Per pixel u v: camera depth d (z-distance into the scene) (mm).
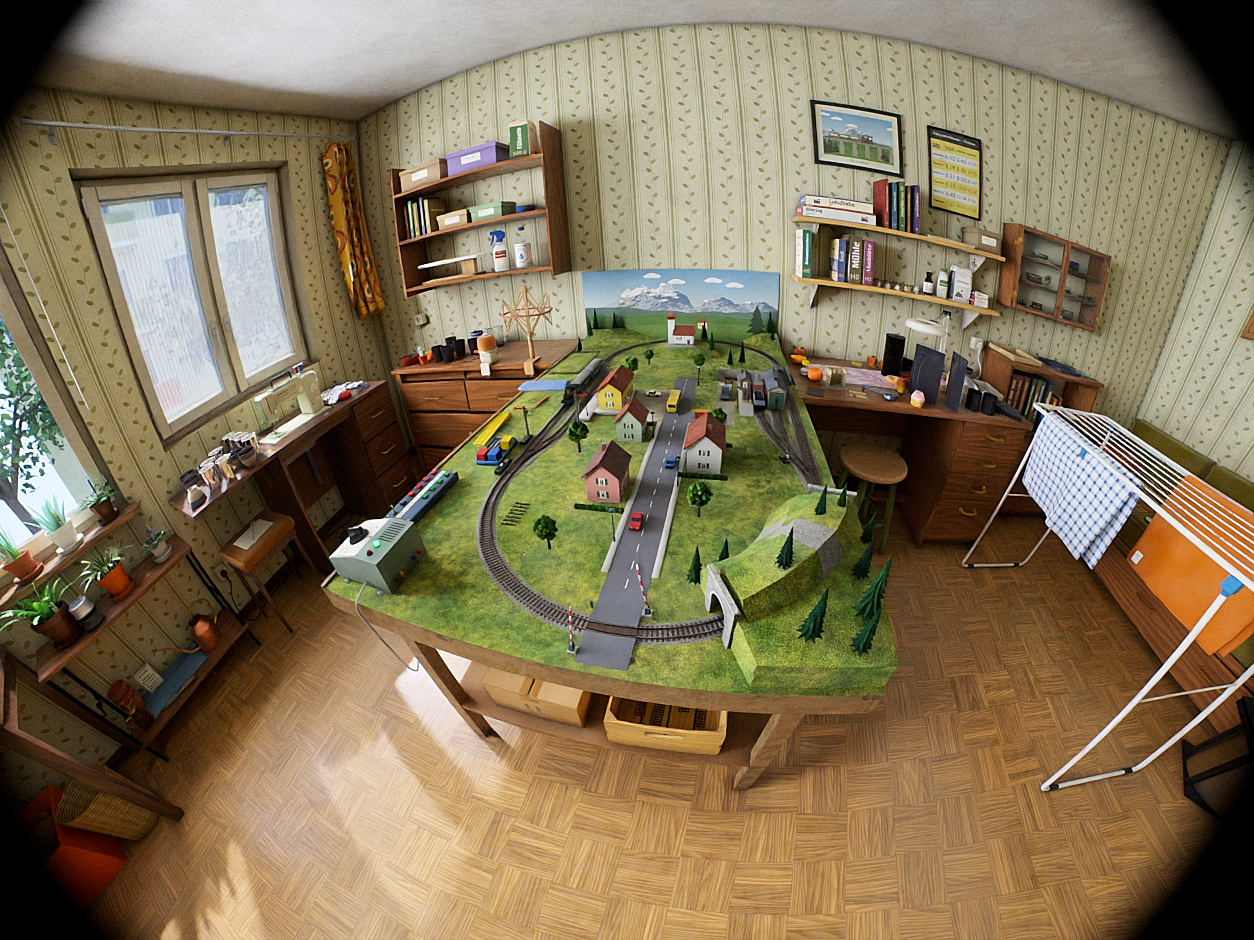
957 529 1543
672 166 1590
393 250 2099
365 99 1396
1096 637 891
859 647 429
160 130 601
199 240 1045
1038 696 823
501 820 847
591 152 1625
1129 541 933
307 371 1618
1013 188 1080
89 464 708
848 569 557
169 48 414
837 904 526
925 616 1322
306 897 493
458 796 903
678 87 1358
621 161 1625
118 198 619
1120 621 887
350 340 2154
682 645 553
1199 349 779
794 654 454
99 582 625
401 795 872
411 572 703
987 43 687
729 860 714
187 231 973
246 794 703
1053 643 973
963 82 903
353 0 613
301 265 1653
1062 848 395
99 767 432
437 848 736
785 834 751
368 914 506
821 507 618
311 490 1939
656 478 937
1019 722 780
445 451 2208
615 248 1868
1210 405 745
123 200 644
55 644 454
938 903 434
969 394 1279
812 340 1860
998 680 955
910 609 1374
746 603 508
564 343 2092
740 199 1602
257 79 784
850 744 958
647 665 528
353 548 659
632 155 1598
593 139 1586
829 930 471
